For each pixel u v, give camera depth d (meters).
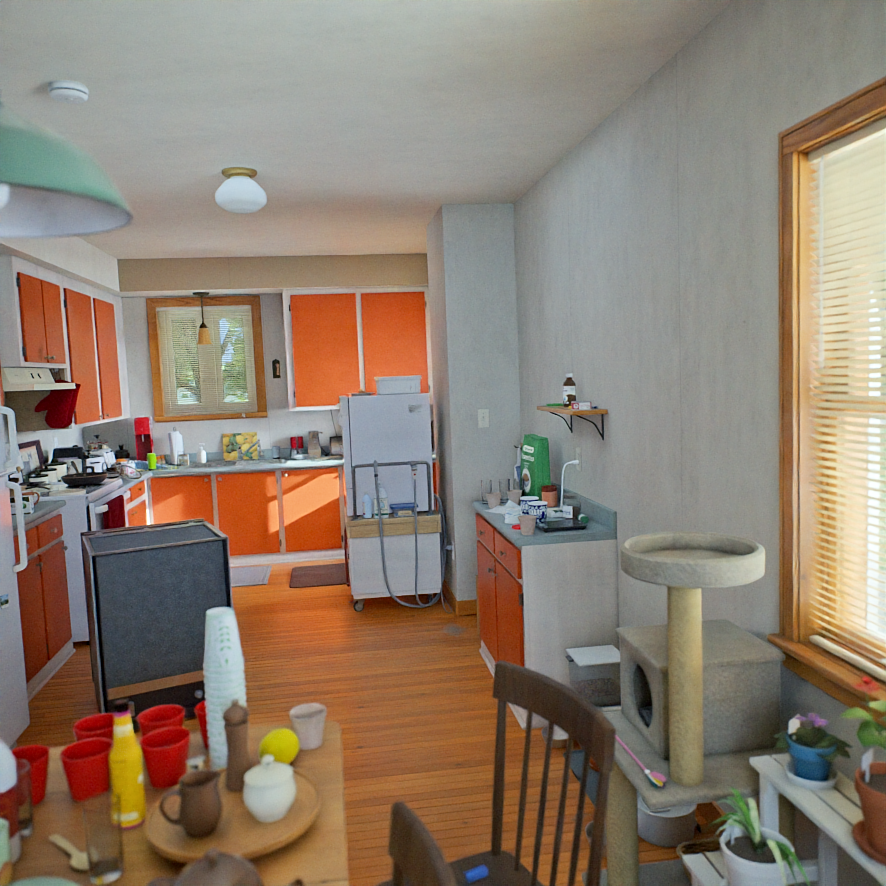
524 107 3.133
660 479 2.951
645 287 2.995
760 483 2.264
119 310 6.813
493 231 4.927
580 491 3.910
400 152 3.699
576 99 3.064
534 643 3.417
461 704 3.730
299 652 4.525
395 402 5.236
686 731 1.931
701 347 2.575
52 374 5.342
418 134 3.431
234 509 6.648
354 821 2.787
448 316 4.930
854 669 1.913
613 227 3.287
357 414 5.207
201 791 1.340
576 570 3.418
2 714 3.150
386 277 6.813
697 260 2.571
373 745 3.353
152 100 2.891
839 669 1.917
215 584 3.702
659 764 2.053
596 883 1.497
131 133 3.260
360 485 5.248
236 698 1.509
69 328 5.386
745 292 2.290
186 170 3.863
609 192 3.311
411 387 5.317
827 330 1.991
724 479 2.471
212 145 3.471
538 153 3.812
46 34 2.316
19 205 1.275
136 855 1.360
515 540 3.369
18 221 1.288
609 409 3.447
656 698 2.094
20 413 5.334
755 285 2.236
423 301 6.958
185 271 6.570
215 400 7.116
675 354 2.769
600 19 2.365
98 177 1.085
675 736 1.948
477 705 3.712
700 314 2.570
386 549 5.190
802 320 2.038
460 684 3.969
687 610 1.903
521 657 3.440
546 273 4.298
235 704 1.505
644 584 3.159
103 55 2.480
